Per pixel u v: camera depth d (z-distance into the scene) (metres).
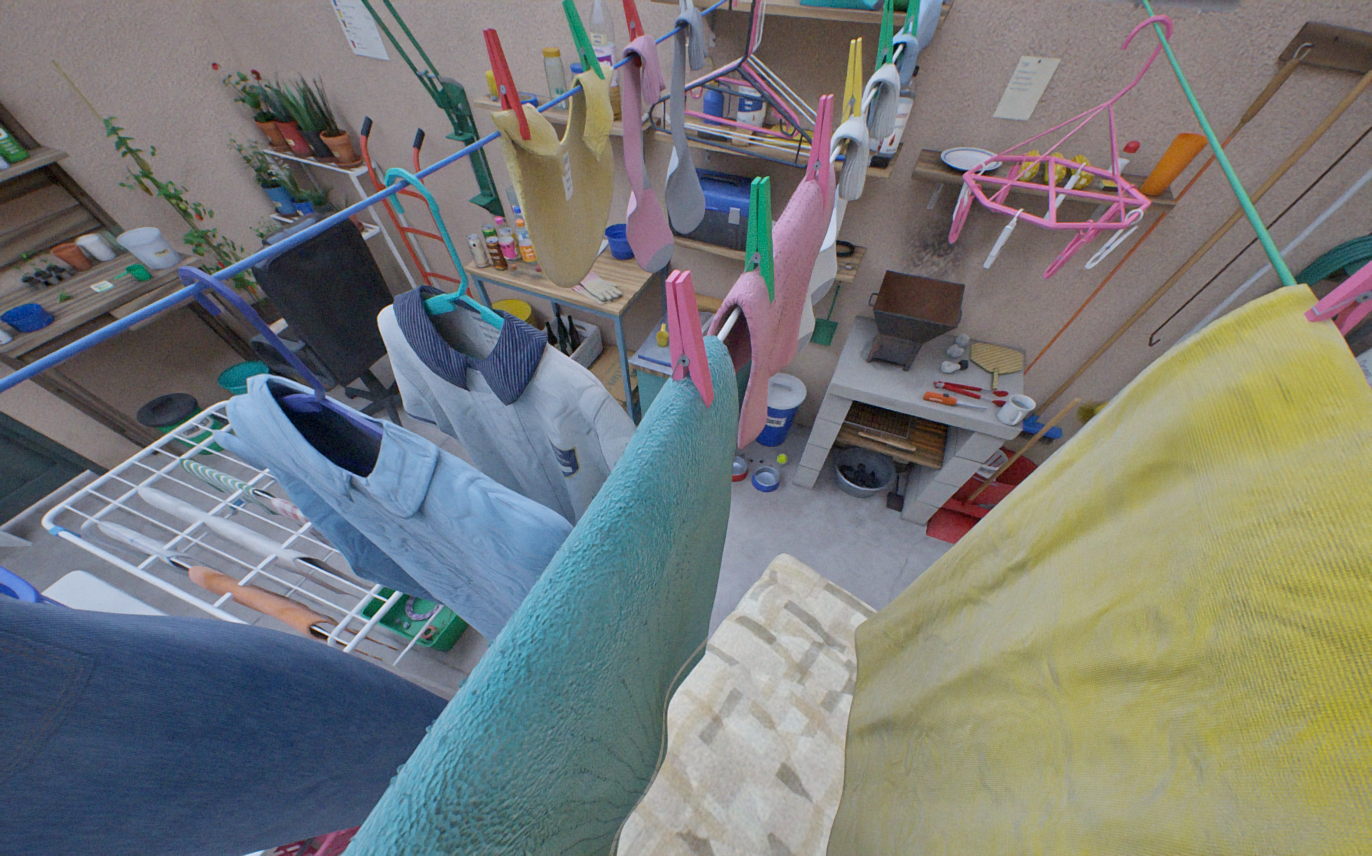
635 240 0.789
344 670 0.499
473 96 1.985
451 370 0.504
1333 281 1.409
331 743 0.479
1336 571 0.202
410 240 2.826
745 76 0.874
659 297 2.386
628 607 0.190
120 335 2.268
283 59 2.225
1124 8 1.176
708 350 0.237
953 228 0.857
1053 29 1.243
